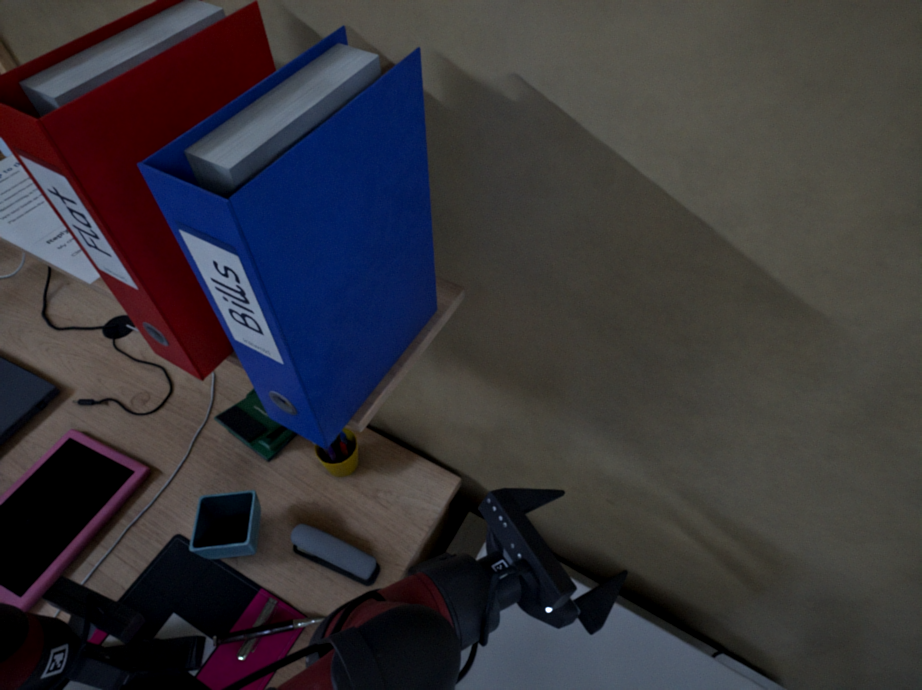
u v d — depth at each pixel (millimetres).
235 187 373
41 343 1245
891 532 609
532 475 939
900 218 394
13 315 1293
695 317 541
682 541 841
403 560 961
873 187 389
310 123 409
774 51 364
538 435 840
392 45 503
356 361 542
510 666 814
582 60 428
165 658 856
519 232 579
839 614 765
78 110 399
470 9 445
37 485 1033
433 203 613
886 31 331
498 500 618
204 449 1089
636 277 543
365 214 458
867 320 457
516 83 468
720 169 432
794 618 830
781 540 716
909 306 433
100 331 1262
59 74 431
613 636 835
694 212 467
